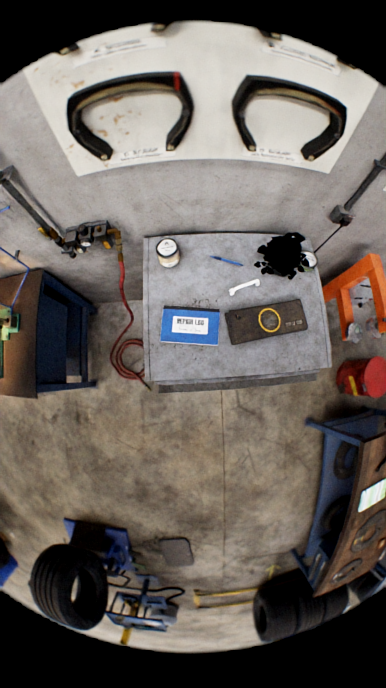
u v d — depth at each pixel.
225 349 0.903
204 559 1.602
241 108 0.333
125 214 0.840
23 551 1.527
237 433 1.806
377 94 0.152
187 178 0.669
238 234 0.972
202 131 0.453
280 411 1.824
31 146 0.388
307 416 1.811
